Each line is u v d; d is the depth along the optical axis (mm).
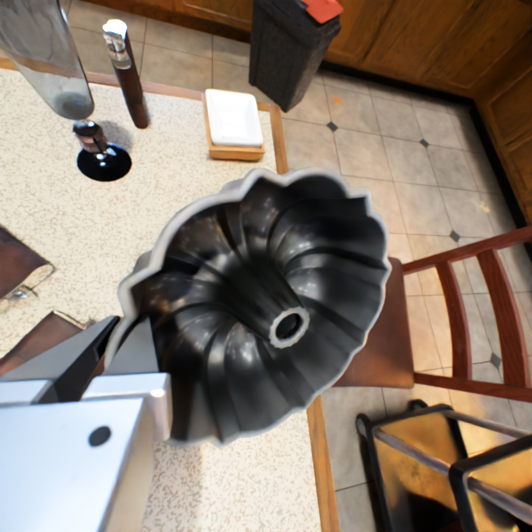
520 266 1701
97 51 1330
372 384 658
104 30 310
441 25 1518
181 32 1543
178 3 1387
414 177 1699
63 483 63
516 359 538
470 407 1252
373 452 900
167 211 375
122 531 69
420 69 1769
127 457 72
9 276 277
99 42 1352
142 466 86
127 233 349
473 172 1903
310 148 1524
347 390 1113
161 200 378
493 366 1371
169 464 281
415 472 926
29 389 93
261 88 1544
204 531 271
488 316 1478
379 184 1586
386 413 1127
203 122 446
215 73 1510
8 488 61
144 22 1487
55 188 342
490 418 1263
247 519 284
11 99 365
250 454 305
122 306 129
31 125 361
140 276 128
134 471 77
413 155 1772
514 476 645
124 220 354
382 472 895
